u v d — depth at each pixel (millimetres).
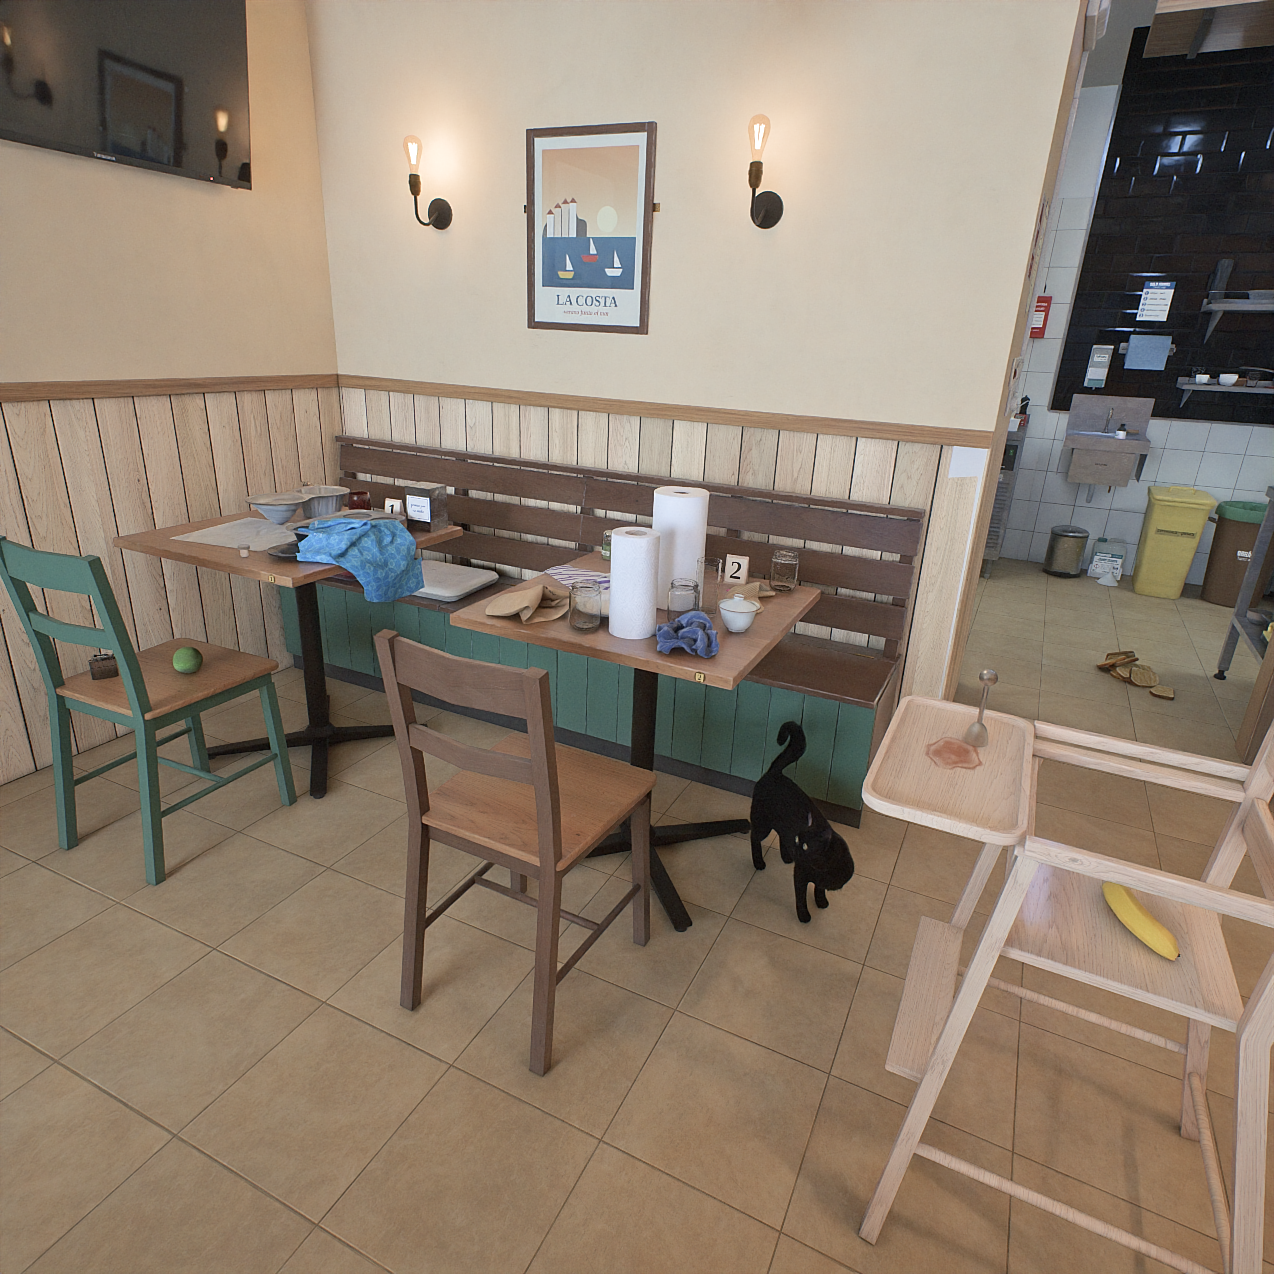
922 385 2369
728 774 2594
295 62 2894
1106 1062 1700
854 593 2635
